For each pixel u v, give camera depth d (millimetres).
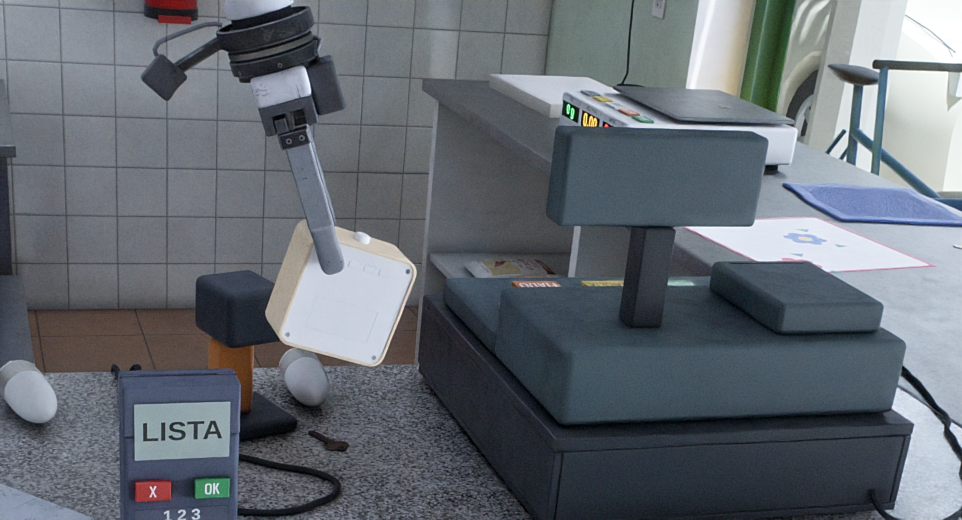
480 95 3297
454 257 3570
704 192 1238
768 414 1293
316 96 1025
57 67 4135
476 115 3089
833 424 1302
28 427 1366
